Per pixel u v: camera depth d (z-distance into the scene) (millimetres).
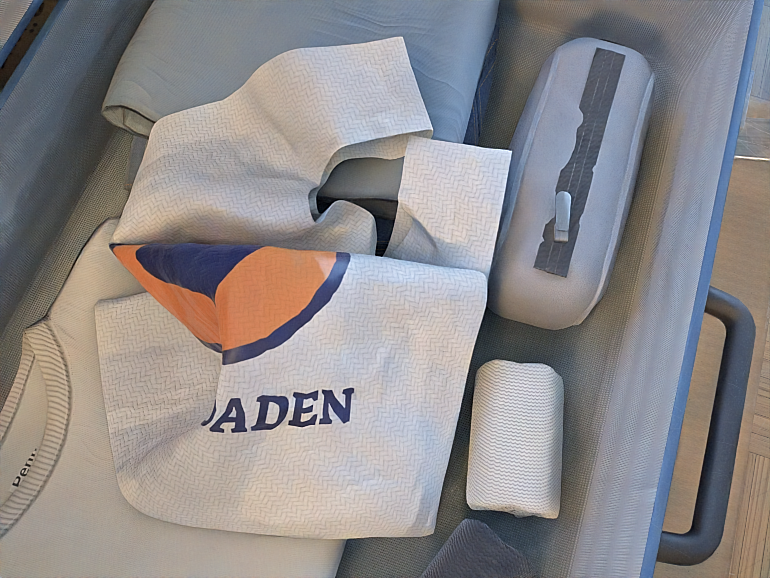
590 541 429
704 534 383
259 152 452
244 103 456
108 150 548
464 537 412
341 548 422
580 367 496
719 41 513
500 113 568
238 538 409
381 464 396
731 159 425
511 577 399
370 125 409
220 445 360
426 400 407
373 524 402
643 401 420
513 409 432
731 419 404
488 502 416
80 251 474
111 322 440
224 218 415
